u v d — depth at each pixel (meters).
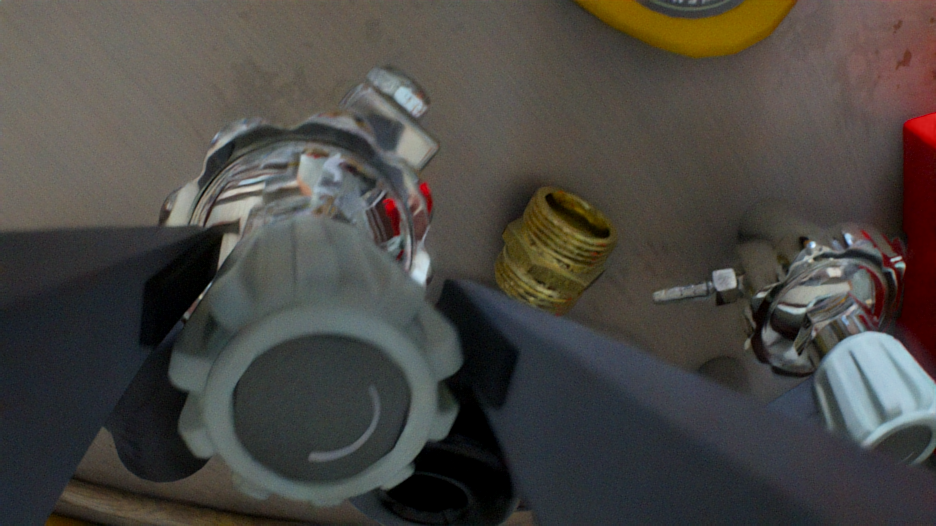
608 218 0.192
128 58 0.182
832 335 0.132
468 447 0.147
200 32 0.175
